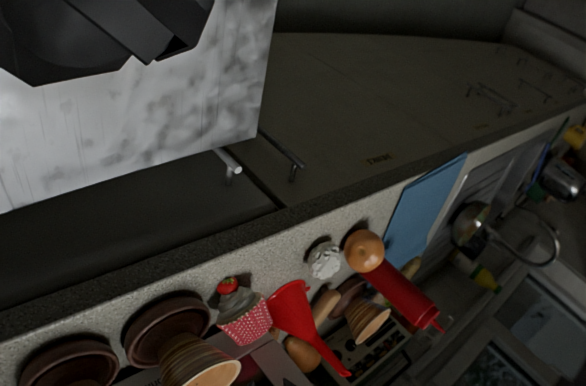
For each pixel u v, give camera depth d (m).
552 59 2.507
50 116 0.351
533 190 1.856
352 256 0.619
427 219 0.882
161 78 0.411
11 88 0.309
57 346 0.341
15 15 0.216
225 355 0.402
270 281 0.566
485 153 0.912
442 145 0.878
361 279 0.785
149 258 0.423
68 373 0.343
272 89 0.895
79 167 0.407
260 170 0.636
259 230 0.497
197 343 0.408
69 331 0.352
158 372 0.461
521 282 1.669
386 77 1.163
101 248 0.438
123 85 0.386
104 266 0.425
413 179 0.690
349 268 0.752
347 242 0.632
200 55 0.425
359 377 0.857
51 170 0.386
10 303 0.359
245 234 0.486
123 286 0.386
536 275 1.707
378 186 0.638
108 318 0.380
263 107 0.813
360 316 0.743
